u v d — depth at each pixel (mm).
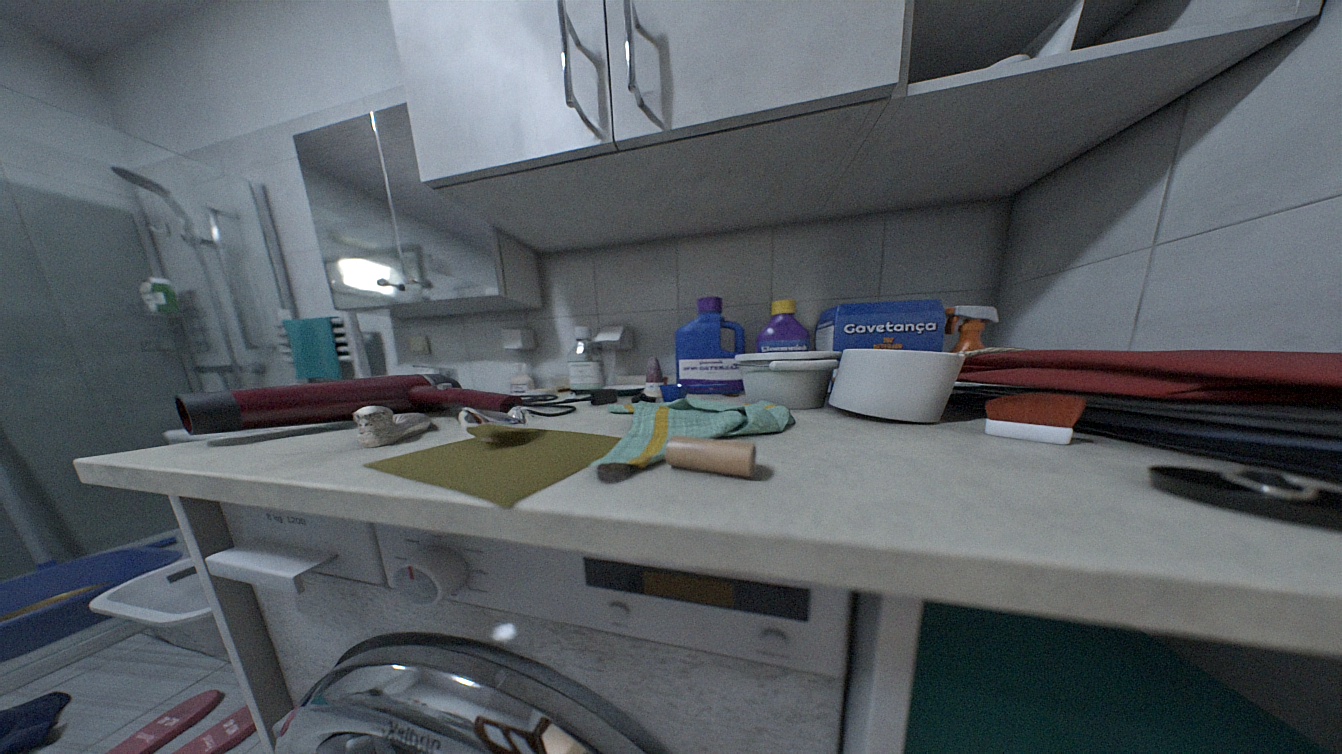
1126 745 194
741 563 108
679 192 503
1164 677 234
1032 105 344
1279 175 281
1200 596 79
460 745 176
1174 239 347
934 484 140
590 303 761
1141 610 83
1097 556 88
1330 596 73
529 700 193
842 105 340
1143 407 190
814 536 101
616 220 596
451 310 797
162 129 987
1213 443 164
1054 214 473
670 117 367
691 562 113
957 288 583
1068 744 196
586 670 202
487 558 198
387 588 235
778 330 535
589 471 167
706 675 180
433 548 202
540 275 778
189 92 932
